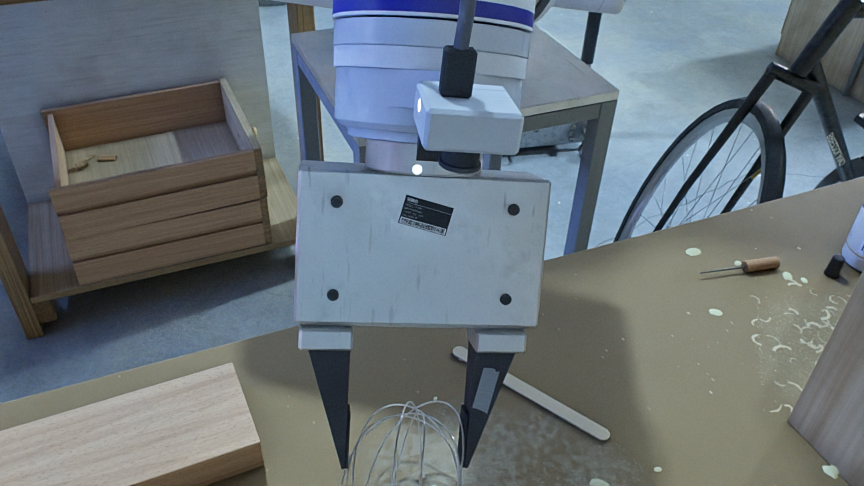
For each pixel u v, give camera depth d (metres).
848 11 1.284
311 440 0.481
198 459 0.439
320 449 0.476
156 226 1.726
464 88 0.279
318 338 0.391
